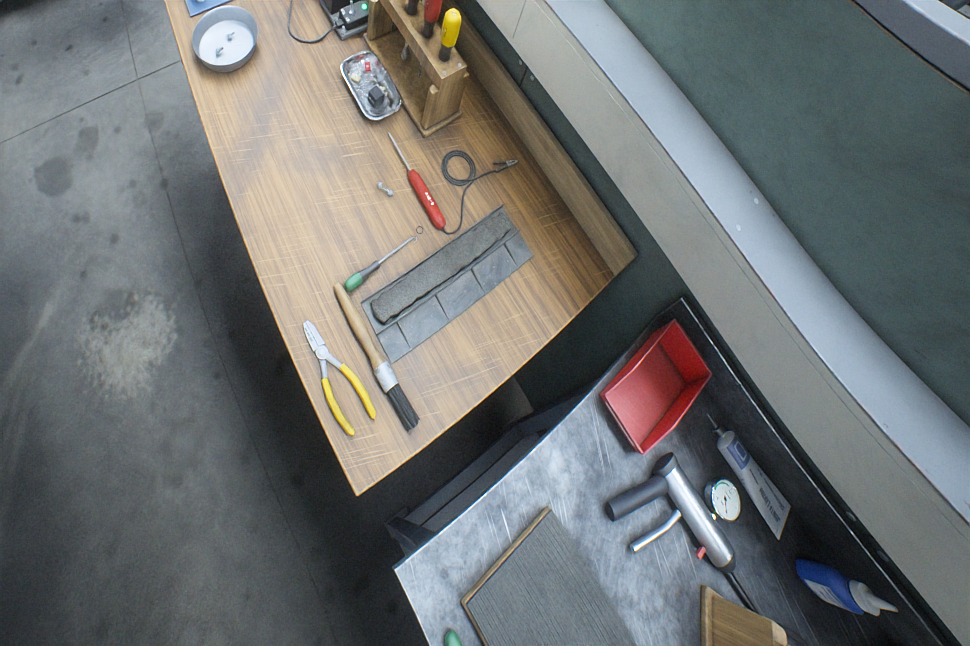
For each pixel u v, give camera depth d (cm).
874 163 43.7
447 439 139.5
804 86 49.0
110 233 159.9
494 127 103.3
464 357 76.2
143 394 132.3
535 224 91.7
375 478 63.9
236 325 150.9
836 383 44.2
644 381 71.7
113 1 221.7
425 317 79.1
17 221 154.2
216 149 91.6
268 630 103.7
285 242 83.5
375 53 108.8
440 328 78.3
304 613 106.9
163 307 149.5
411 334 77.2
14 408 121.6
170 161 180.5
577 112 73.2
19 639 97.2
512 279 84.9
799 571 57.0
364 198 90.5
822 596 55.3
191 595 105.3
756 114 55.8
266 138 94.6
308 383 70.8
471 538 57.2
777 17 50.2
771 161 55.2
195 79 99.9
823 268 51.2
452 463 135.3
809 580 55.9
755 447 64.6
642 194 65.4
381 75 106.4
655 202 63.5
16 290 140.7
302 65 105.8
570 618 50.5
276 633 103.6
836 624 55.1
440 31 96.4
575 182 90.5
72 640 97.9
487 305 81.8
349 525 121.4
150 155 180.4
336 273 81.7
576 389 112.4
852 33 42.8
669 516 58.6
